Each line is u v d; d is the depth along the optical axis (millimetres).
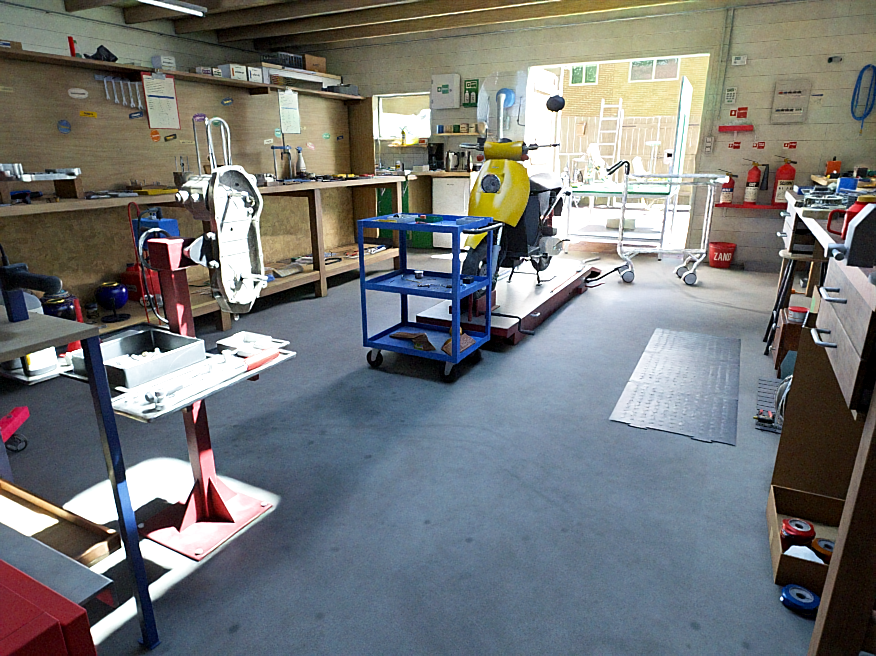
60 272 3310
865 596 1110
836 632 1154
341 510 1848
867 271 1097
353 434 2344
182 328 1606
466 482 2001
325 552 1654
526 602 1468
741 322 3846
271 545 1685
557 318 3954
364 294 2907
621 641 1350
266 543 1693
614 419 2455
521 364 3105
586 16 5790
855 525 1083
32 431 2380
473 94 6500
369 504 1878
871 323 1048
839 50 4936
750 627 1389
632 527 1759
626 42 5685
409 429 2384
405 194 6673
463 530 1748
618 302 4365
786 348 2845
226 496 1876
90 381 1132
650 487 1967
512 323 3264
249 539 1711
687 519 1796
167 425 2427
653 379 2882
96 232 3464
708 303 4326
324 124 5172
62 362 1526
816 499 1755
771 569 1580
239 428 2398
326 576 1561
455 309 2678
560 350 3320
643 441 2278
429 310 3537
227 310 1695
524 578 1551
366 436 2327
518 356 3226
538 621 1409
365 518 1807
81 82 3269
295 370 3032
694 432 2339
